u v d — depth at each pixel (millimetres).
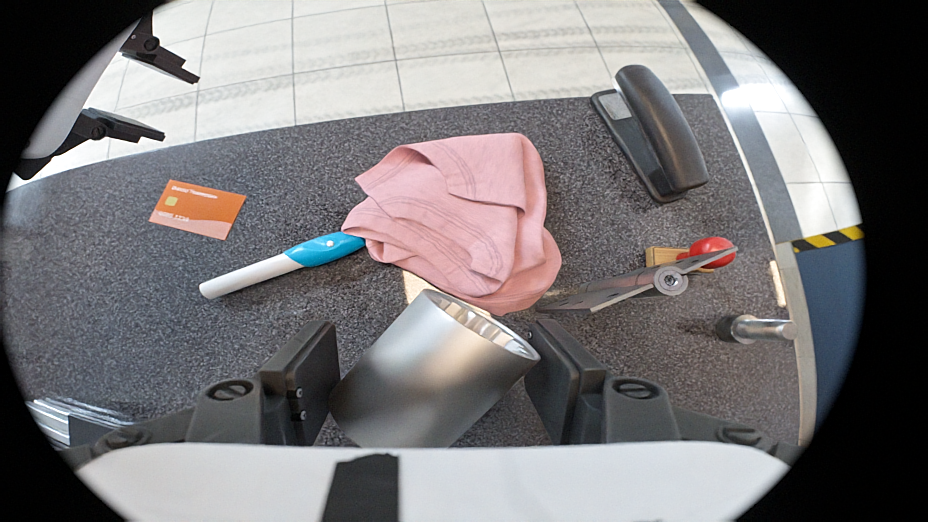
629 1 1418
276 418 76
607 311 306
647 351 300
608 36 1382
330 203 327
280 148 337
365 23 1418
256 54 1408
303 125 340
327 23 1424
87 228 331
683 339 300
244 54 1411
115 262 324
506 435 292
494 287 278
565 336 99
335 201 327
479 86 1352
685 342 300
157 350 310
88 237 329
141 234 328
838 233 943
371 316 310
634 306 306
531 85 1348
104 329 314
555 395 91
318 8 1442
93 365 309
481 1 1425
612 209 320
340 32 1413
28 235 333
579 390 81
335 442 295
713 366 296
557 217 320
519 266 284
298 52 1402
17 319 319
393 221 296
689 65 1354
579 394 80
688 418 68
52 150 133
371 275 316
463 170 304
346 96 1359
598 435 74
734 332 280
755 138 1295
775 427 284
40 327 316
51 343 314
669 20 1398
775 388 290
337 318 311
